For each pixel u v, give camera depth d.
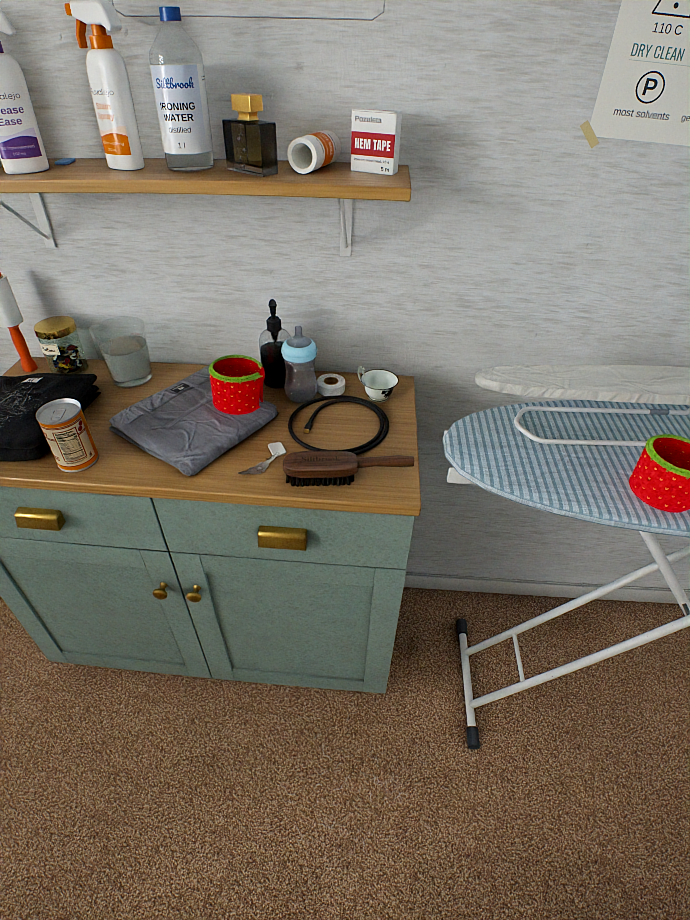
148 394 1.076
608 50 0.753
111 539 0.977
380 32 0.764
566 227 0.934
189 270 1.045
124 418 0.962
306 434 0.982
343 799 1.211
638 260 0.961
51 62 0.814
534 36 0.751
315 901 1.054
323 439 0.971
